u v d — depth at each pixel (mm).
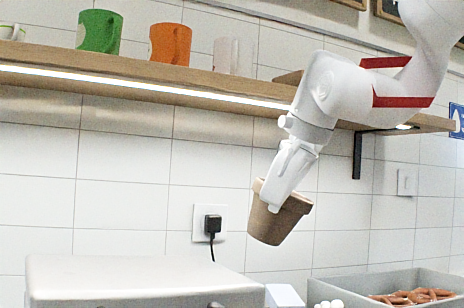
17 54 598
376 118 582
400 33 1308
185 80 718
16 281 803
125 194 910
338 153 1168
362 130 1171
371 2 1254
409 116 587
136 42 924
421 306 783
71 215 858
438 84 532
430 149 1346
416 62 570
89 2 878
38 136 831
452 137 1395
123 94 854
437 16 439
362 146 1208
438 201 1363
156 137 943
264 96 790
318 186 1136
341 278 1056
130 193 915
